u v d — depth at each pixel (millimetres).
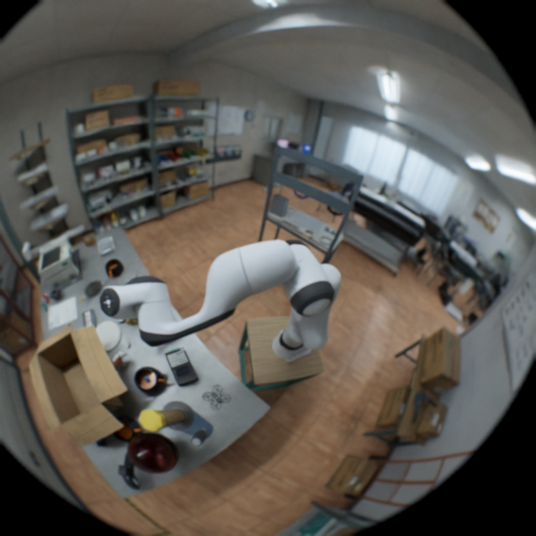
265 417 926
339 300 1887
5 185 824
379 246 2613
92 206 1934
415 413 441
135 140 1970
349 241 2672
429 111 1254
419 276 2299
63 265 675
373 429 678
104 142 1663
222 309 352
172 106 2242
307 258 413
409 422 412
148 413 231
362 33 436
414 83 863
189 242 2439
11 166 813
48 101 833
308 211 3590
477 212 1932
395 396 797
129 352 560
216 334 1486
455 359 503
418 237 1731
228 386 529
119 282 823
